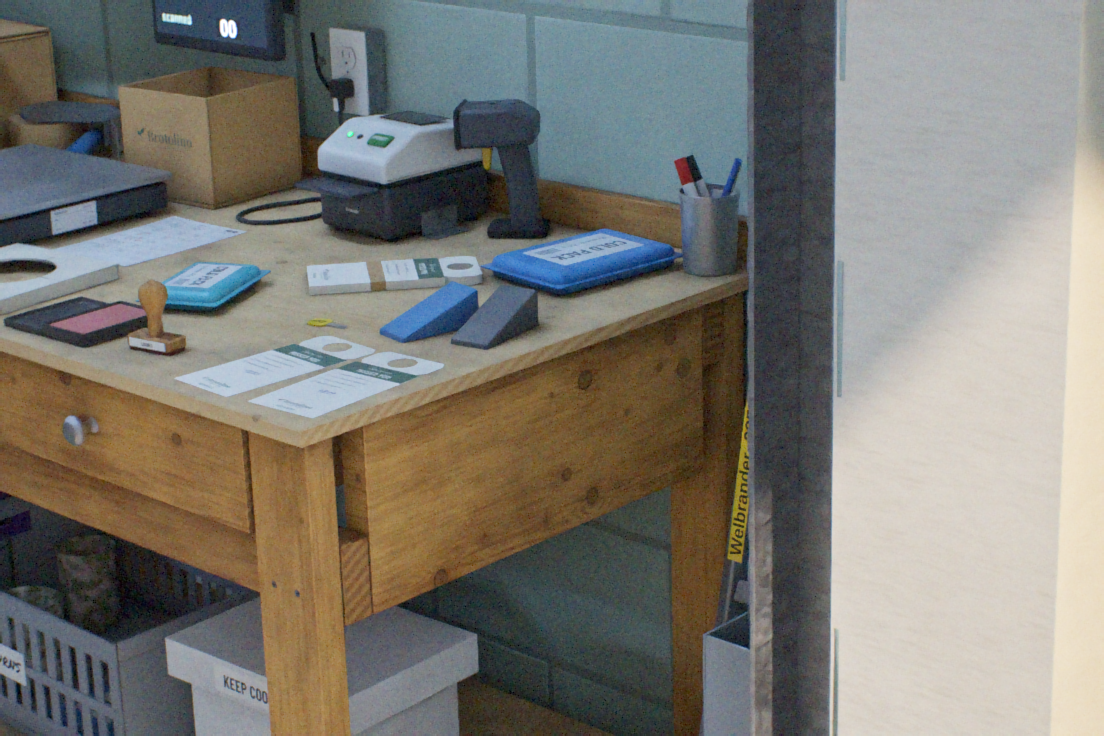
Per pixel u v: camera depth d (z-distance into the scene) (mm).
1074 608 1672
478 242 2813
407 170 2809
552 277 2570
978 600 1696
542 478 2483
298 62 3193
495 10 2904
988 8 1565
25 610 2942
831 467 1769
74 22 3533
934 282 1653
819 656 1914
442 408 2345
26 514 3390
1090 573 1680
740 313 2691
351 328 2479
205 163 2997
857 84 1656
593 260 2611
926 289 1659
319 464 2231
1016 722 1700
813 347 1836
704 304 2589
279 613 2309
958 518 1690
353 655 2717
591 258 2618
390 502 2315
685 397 2643
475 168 2894
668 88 2736
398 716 2710
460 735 2988
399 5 3022
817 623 1907
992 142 1589
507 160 2810
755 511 1844
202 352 2411
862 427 1731
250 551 2383
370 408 2226
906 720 1773
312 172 3194
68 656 2897
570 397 2491
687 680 2861
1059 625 1659
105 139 3324
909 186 1647
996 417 1644
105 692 3049
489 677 3235
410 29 3019
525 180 2815
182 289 2557
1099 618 1704
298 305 2570
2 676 3112
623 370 2550
